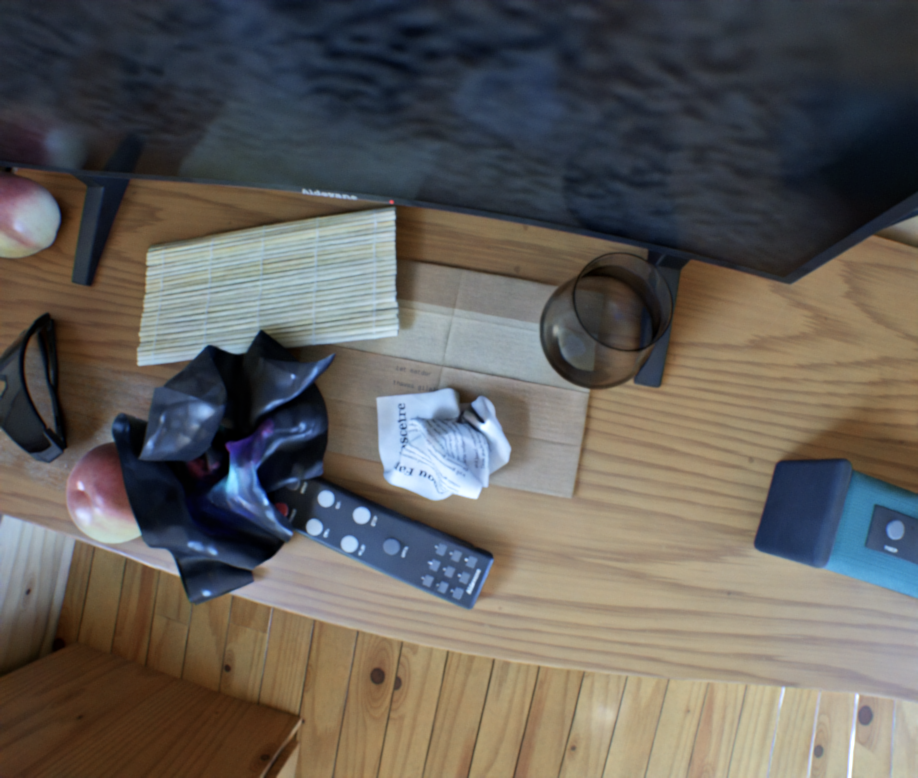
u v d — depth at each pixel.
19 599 0.773
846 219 0.242
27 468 0.385
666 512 0.375
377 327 0.387
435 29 0.184
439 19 0.178
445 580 0.350
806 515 0.309
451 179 0.305
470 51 0.194
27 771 0.552
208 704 0.794
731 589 0.363
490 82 0.212
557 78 0.201
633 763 0.819
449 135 0.259
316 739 0.834
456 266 0.411
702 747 0.821
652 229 0.314
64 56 0.222
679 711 0.835
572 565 0.369
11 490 0.382
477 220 0.418
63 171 0.363
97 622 0.872
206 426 0.313
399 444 0.376
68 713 0.664
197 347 0.391
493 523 0.376
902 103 0.162
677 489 0.378
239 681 0.854
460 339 0.397
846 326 0.399
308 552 0.373
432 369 0.393
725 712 0.832
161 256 0.404
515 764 0.824
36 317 0.410
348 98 0.238
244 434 0.362
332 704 0.848
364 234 0.402
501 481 0.378
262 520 0.330
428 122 0.250
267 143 0.291
